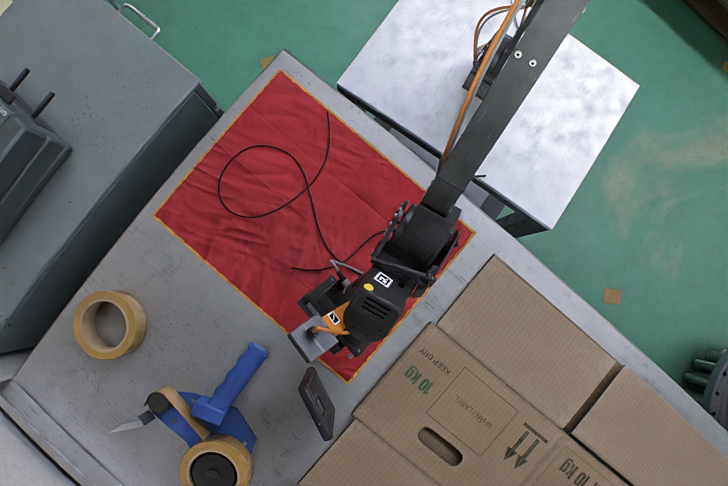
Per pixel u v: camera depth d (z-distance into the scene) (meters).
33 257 0.844
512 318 0.845
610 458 0.828
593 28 1.768
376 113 0.946
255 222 0.856
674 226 1.740
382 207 0.862
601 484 0.825
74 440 0.831
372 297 0.602
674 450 0.833
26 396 0.822
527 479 0.823
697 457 0.833
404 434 0.831
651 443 0.832
